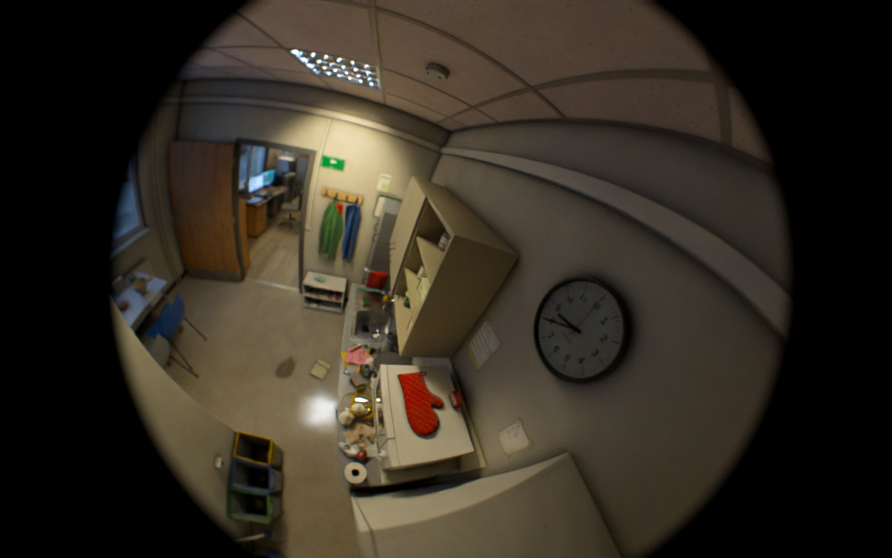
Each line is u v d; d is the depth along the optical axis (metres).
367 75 0.867
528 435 0.537
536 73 0.403
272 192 3.257
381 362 1.180
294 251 3.286
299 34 0.336
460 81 0.672
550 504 0.256
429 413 0.728
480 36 0.321
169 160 0.693
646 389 0.291
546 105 0.573
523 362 0.653
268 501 0.495
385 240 1.963
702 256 0.214
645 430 0.254
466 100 0.892
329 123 1.550
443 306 0.831
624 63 0.186
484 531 0.194
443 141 2.043
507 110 0.807
